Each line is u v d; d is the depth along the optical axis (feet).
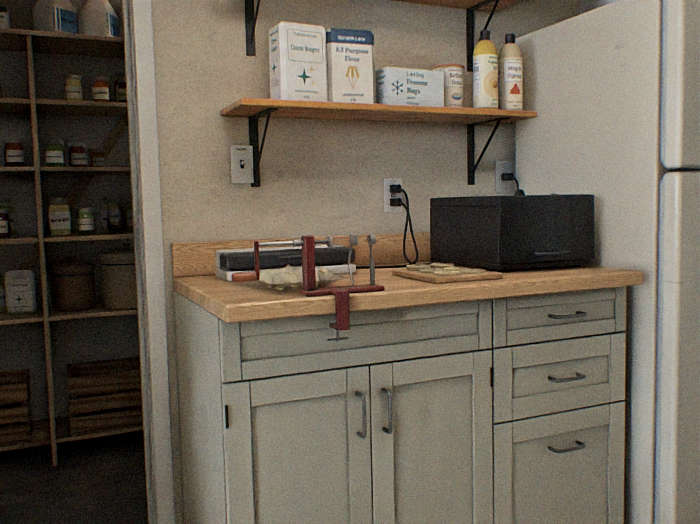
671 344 6.055
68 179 10.589
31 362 10.547
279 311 4.711
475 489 5.750
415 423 5.490
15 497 8.718
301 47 6.350
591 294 6.140
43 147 10.413
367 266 6.912
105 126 10.759
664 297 6.096
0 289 9.973
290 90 6.320
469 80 7.754
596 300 6.176
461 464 5.705
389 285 5.453
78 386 9.849
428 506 5.596
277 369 4.943
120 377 10.083
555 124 7.266
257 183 6.791
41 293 10.540
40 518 8.107
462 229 6.692
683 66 5.823
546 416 6.019
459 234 6.748
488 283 5.442
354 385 5.210
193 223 6.571
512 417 5.865
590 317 6.186
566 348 6.061
